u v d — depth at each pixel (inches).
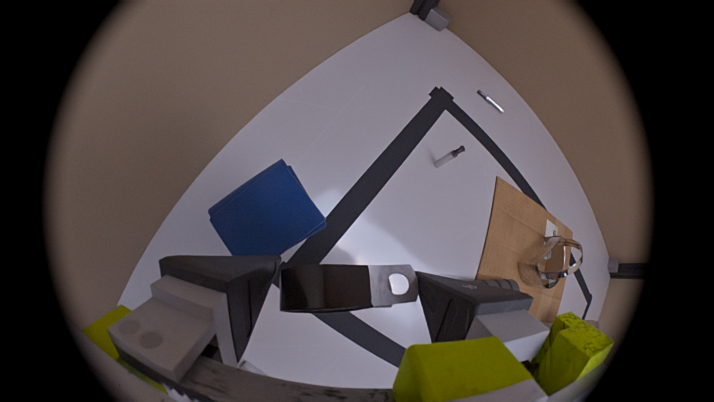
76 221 3.45
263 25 5.93
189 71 4.97
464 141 11.96
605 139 9.22
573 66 8.12
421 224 10.70
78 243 3.75
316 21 7.87
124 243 6.48
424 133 11.54
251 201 8.83
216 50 5.24
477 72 13.43
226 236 8.44
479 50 13.64
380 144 11.03
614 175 9.94
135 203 6.20
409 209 10.72
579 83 8.60
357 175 10.58
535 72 11.27
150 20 2.54
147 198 6.78
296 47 8.50
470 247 10.96
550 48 8.69
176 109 5.61
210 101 6.84
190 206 9.12
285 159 10.18
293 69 9.79
